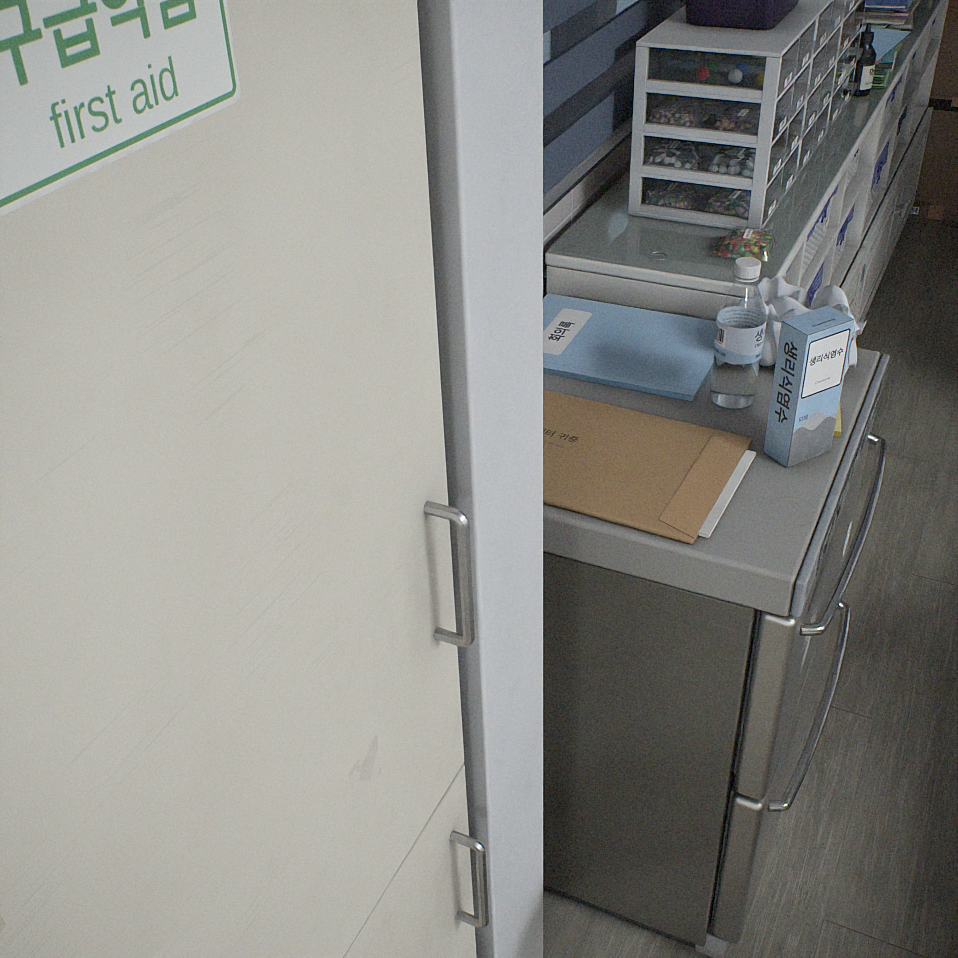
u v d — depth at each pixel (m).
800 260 2.077
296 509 0.658
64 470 0.476
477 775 1.088
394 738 0.873
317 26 0.567
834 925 1.748
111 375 0.489
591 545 1.341
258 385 0.593
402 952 1.003
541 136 0.838
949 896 1.782
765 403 1.534
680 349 1.651
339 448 0.688
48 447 0.464
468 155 0.734
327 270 0.628
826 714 1.636
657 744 1.485
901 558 2.466
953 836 1.873
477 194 0.760
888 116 2.924
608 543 1.327
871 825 1.898
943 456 2.779
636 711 1.469
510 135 0.787
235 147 0.530
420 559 0.839
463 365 0.817
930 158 3.878
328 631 0.730
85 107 0.440
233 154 0.530
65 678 0.507
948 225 3.933
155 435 0.525
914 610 2.328
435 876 1.038
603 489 1.369
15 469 0.451
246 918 0.718
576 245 1.859
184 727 0.604
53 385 0.459
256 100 0.536
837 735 2.061
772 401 1.389
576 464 1.416
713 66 1.823
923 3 3.119
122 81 0.454
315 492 0.673
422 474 0.807
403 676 0.861
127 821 0.576
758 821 1.483
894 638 2.263
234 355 0.567
